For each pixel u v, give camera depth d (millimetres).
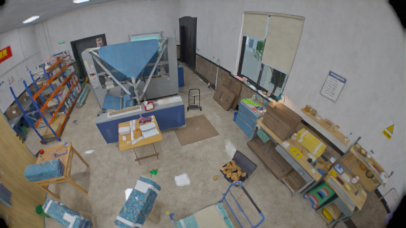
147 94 4537
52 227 1265
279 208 1957
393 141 783
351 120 1467
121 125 2720
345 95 1504
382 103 957
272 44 2575
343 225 1227
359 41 1065
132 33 6406
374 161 1060
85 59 3098
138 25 6279
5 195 591
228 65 4177
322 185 1716
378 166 978
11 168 1058
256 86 3472
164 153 2981
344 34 1238
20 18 1741
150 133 2563
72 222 1060
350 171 1471
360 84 1243
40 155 1637
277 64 2622
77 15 4631
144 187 1630
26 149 1621
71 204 1779
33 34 3726
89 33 5445
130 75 2930
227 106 4252
